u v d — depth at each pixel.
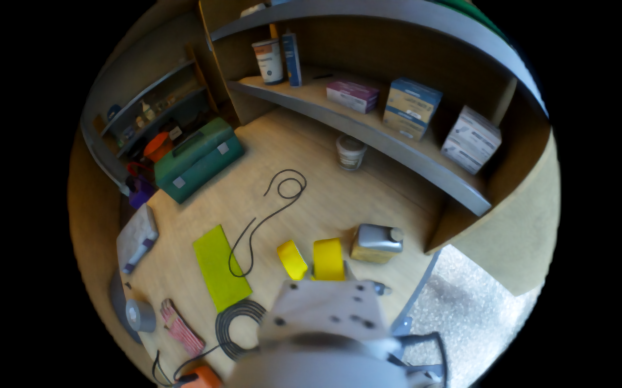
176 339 0.328
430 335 0.076
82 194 0.453
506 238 0.403
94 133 0.645
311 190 0.658
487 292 0.853
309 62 0.789
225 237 0.566
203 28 1.053
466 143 0.272
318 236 0.552
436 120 0.424
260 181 0.705
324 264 0.197
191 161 0.615
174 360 0.283
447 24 0.105
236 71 0.723
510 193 0.168
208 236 0.569
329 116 0.420
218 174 0.756
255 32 0.634
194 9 0.767
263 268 0.502
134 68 0.736
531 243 0.278
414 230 0.529
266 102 0.994
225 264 0.508
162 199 0.705
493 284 0.870
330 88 0.466
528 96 0.104
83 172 0.504
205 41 1.175
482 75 0.280
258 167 0.753
